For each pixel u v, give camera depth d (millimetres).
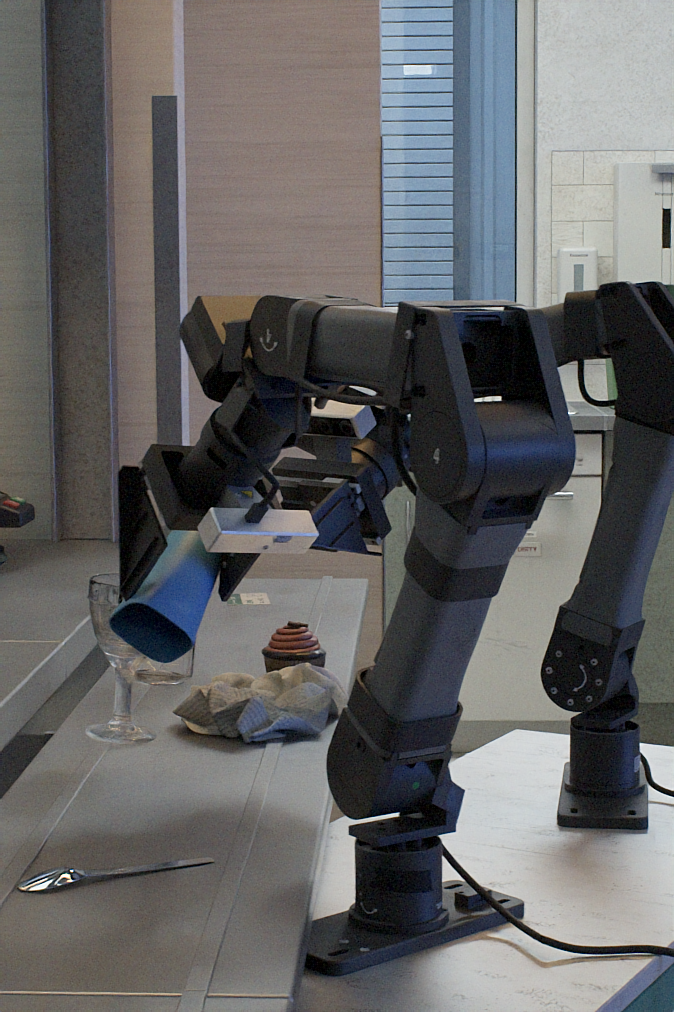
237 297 1484
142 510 1505
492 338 1237
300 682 1830
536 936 1289
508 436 1180
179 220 2609
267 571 3384
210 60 3290
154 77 2567
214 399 1484
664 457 1595
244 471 1458
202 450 1469
